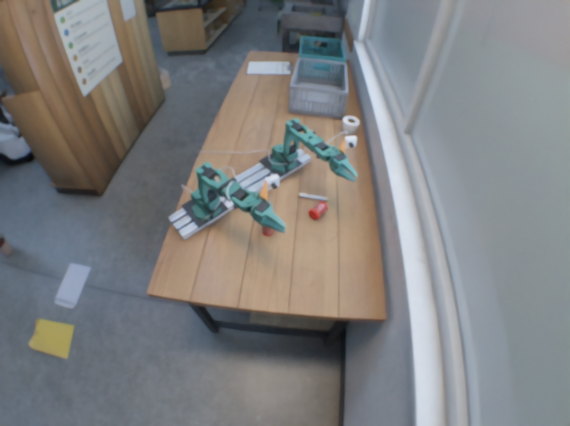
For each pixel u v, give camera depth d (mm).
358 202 1143
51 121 1497
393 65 3900
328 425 1280
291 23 2613
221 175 819
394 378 750
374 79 1409
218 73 3464
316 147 900
